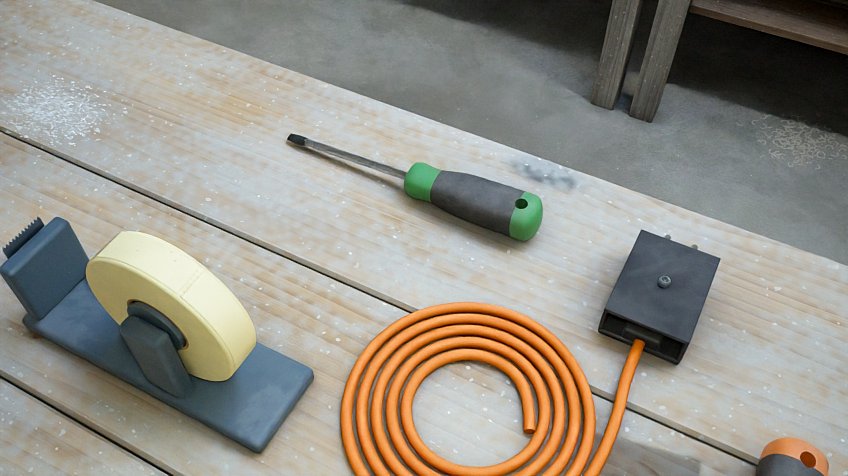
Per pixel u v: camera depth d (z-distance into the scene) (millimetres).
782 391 474
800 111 1985
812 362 487
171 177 595
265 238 555
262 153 611
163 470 451
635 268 500
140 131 629
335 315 513
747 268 535
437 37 2198
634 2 1749
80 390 479
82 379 483
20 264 464
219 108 646
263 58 2143
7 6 743
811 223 1744
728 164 1866
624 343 497
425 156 608
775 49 2151
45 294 490
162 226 563
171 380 441
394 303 521
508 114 1987
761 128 1944
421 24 2239
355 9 2289
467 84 2065
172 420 465
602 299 519
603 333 499
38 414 468
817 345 495
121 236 414
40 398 479
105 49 699
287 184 589
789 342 496
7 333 506
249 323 420
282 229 561
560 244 550
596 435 457
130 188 593
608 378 481
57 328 493
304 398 474
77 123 633
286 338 501
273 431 452
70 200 581
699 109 1994
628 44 1834
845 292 521
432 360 482
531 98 2026
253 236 557
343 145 616
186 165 603
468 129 1952
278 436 458
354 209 573
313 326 507
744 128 1946
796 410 466
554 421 457
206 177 595
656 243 513
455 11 2278
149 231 560
